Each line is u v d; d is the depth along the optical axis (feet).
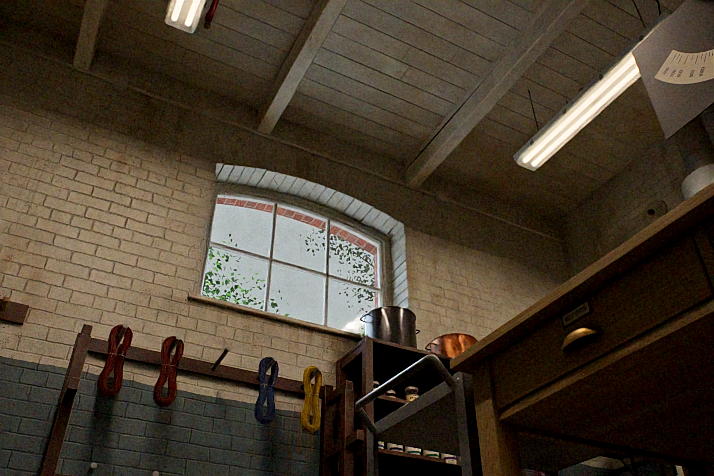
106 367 9.568
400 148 16.084
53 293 10.430
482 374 4.823
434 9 12.867
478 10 12.889
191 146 13.468
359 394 12.154
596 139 15.842
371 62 13.929
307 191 14.872
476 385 4.851
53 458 8.282
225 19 13.038
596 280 3.976
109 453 9.555
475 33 13.331
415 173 15.839
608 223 16.625
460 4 12.775
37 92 12.344
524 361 4.482
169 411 10.317
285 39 13.439
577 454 6.590
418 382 12.971
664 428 4.711
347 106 14.953
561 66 14.023
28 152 11.568
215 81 14.337
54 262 10.715
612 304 3.908
